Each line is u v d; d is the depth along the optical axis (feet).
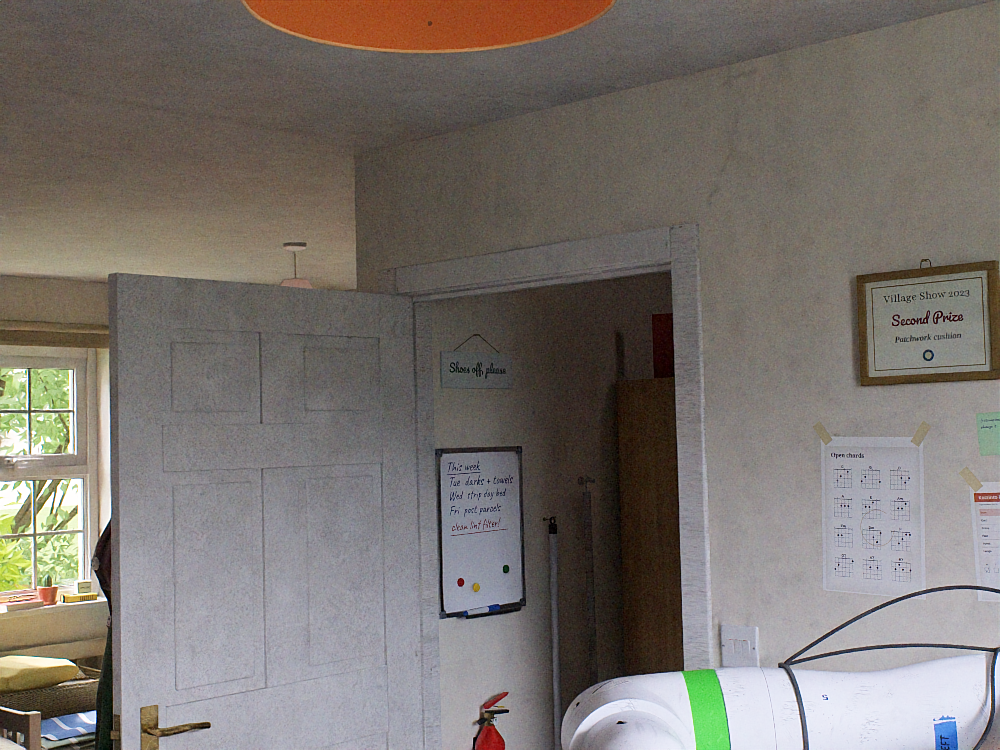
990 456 7.888
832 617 8.558
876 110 8.422
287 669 10.080
